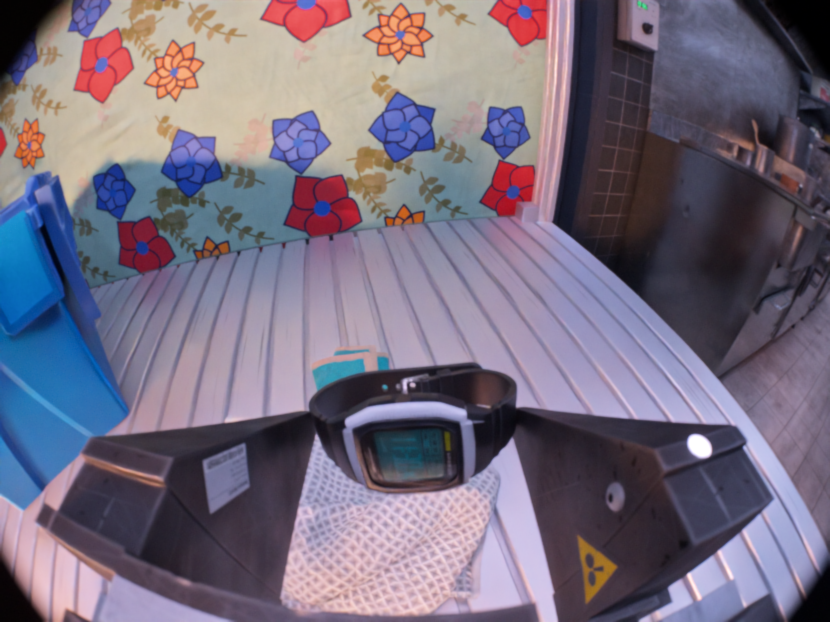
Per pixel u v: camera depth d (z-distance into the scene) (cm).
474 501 23.8
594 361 39.8
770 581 13.0
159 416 32.6
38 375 19.6
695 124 108.7
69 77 28.2
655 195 114.0
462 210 70.6
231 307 48.7
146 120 41.5
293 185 58.6
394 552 19.6
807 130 82.7
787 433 87.4
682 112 103.9
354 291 51.4
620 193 124.7
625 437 5.9
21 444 17.8
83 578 14.8
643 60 87.6
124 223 51.0
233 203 57.1
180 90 40.9
